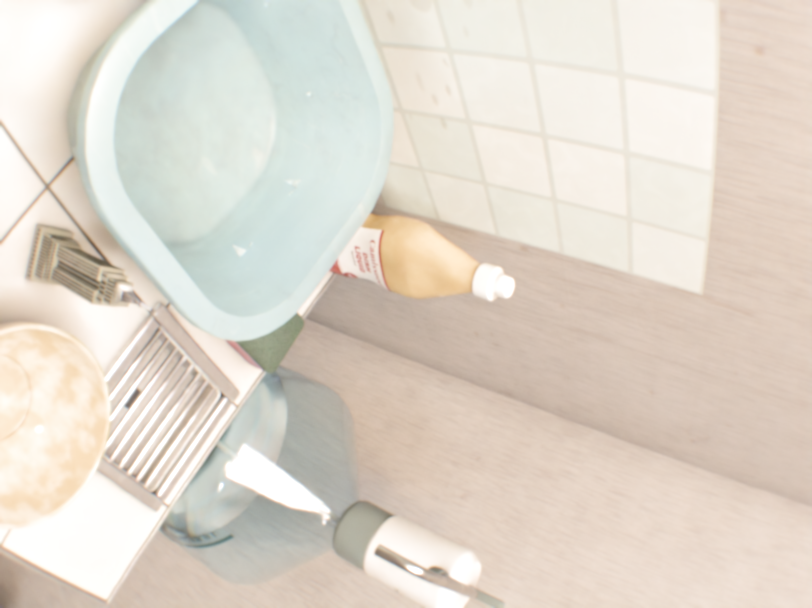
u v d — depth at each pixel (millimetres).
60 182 433
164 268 397
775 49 350
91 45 418
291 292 506
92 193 343
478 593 639
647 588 765
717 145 439
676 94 426
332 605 869
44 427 450
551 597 797
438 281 603
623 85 447
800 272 480
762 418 667
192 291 421
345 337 1147
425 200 701
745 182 449
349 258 651
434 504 922
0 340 401
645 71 426
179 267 407
